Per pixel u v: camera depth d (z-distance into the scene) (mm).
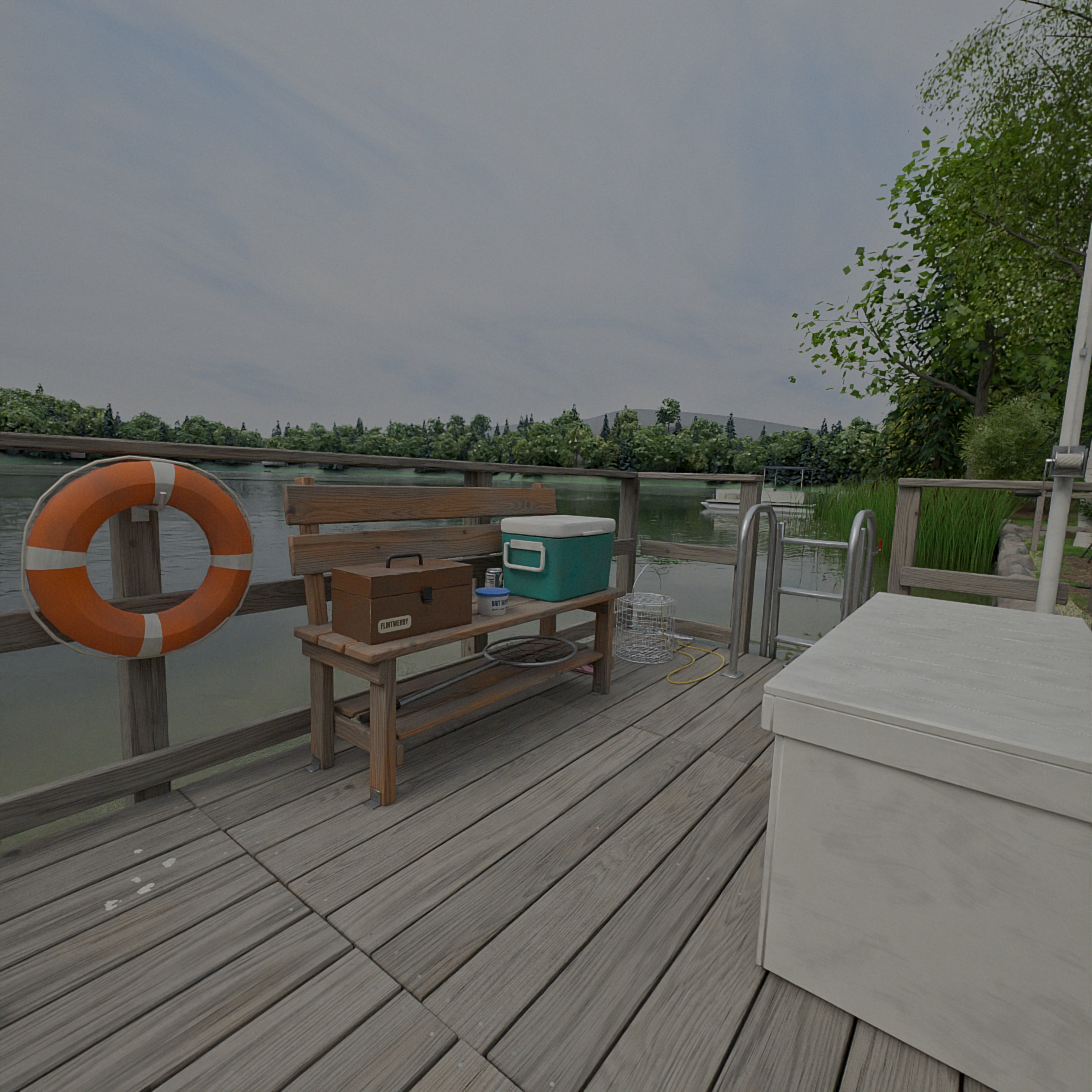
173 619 1508
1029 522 19607
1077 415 2185
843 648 1277
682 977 1078
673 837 1504
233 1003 994
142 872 1306
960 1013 899
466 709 1839
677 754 1965
